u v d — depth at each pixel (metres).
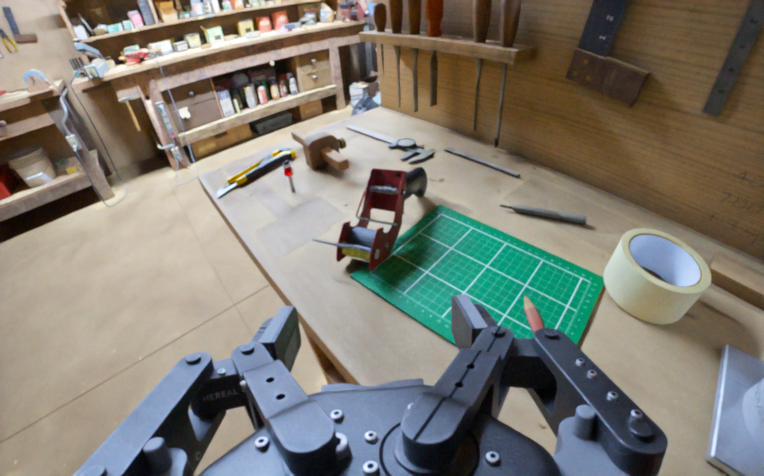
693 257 0.306
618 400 0.076
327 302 0.351
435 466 0.062
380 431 0.075
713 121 0.343
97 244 1.840
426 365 0.290
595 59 0.403
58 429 0.981
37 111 1.753
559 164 0.541
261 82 2.862
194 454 0.086
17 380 1.123
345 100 3.697
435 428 0.065
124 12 2.212
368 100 3.173
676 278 0.328
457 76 0.615
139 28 2.153
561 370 0.091
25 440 0.944
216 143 2.771
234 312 1.412
